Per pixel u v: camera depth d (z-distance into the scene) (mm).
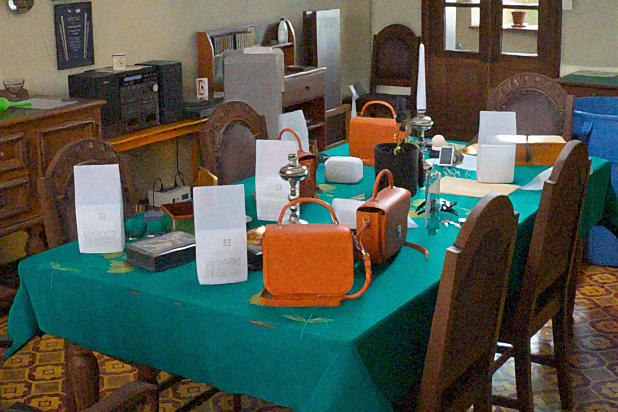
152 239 2638
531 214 2954
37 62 4659
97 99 4581
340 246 2281
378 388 2194
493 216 2289
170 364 2370
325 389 2044
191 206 2981
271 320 2174
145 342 2407
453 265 2153
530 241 2962
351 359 2048
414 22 7207
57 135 4202
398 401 2368
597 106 5028
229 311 2233
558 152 3601
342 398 2043
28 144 4053
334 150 3955
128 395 2014
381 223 2488
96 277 2479
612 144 4510
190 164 5778
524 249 2921
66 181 2990
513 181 3392
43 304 2597
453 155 3635
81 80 4605
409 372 2320
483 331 2486
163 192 5203
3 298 4145
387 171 2569
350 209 2812
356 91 3839
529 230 2938
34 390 3498
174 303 2313
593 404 3296
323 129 6345
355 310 2227
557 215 2883
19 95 4535
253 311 2232
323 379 2050
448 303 2183
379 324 2152
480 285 2366
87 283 2476
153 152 5481
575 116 4627
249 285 2406
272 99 4950
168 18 5437
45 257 2652
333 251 2285
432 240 2737
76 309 2520
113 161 3164
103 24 5008
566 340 3232
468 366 2448
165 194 5176
